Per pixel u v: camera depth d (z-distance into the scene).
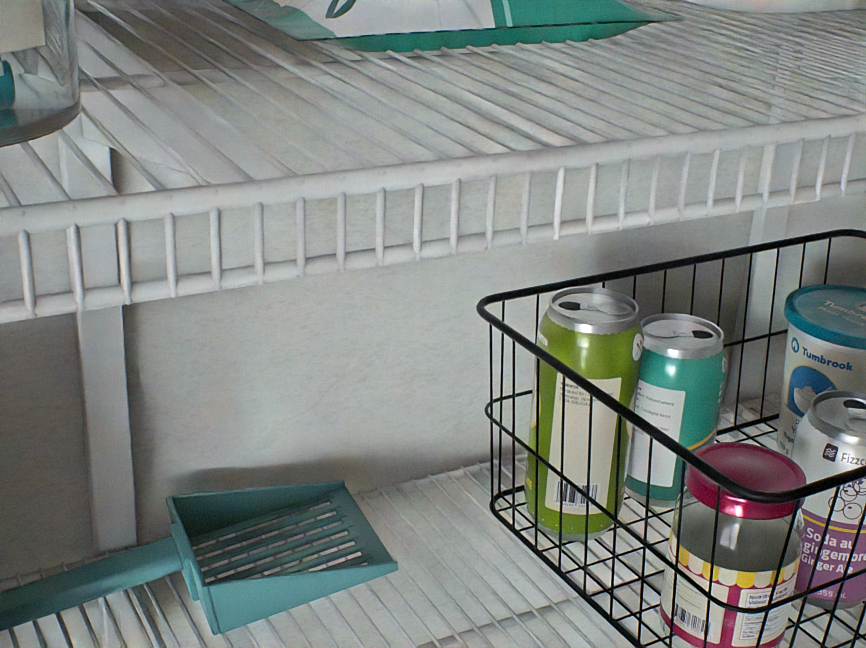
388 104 0.453
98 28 0.555
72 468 0.745
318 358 0.800
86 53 0.615
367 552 0.740
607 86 0.827
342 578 0.710
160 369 0.748
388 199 0.779
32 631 0.777
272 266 0.370
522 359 0.886
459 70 0.511
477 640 0.979
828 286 0.894
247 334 0.768
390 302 0.811
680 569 0.640
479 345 0.861
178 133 0.491
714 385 0.789
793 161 0.920
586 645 1.047
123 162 0.686
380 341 0.819
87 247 0.681
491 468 0.802
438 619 0.948
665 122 0.864
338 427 0.830
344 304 0.794
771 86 0.899
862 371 0.827
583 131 0.832
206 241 0.729
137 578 0.698
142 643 0.736
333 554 0.741
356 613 0.905
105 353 0.711
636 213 0.432
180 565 0.706
